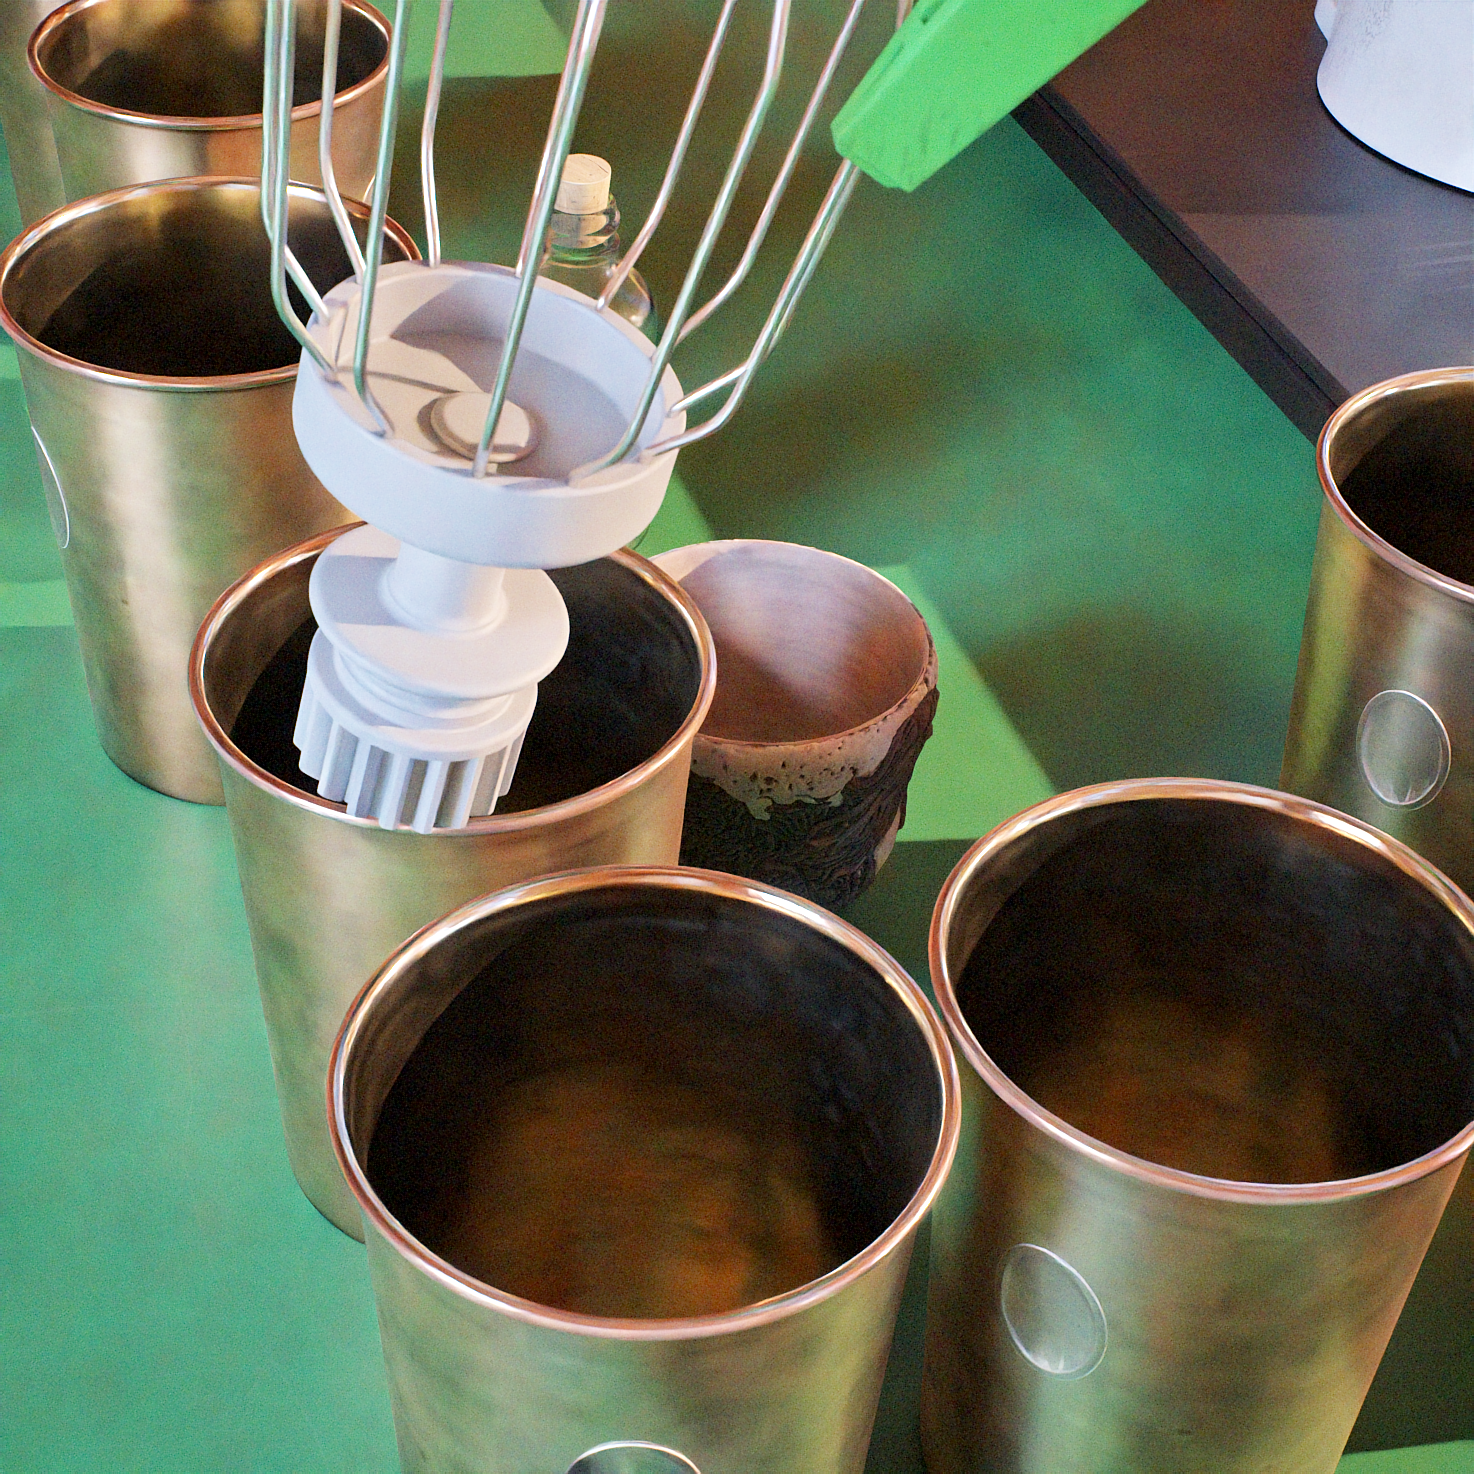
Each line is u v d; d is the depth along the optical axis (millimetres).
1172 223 715
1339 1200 342
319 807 394
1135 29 814
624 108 859
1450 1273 479
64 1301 459
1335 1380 383
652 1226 427
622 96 866
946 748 596
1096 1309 368
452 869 401
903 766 507
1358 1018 415
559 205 596
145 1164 485
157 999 520
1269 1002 426
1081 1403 384
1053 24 259
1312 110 772
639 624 454
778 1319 322
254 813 412
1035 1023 428
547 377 341
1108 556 662
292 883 414
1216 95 777
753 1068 402
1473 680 467
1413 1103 406
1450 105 729
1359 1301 369
